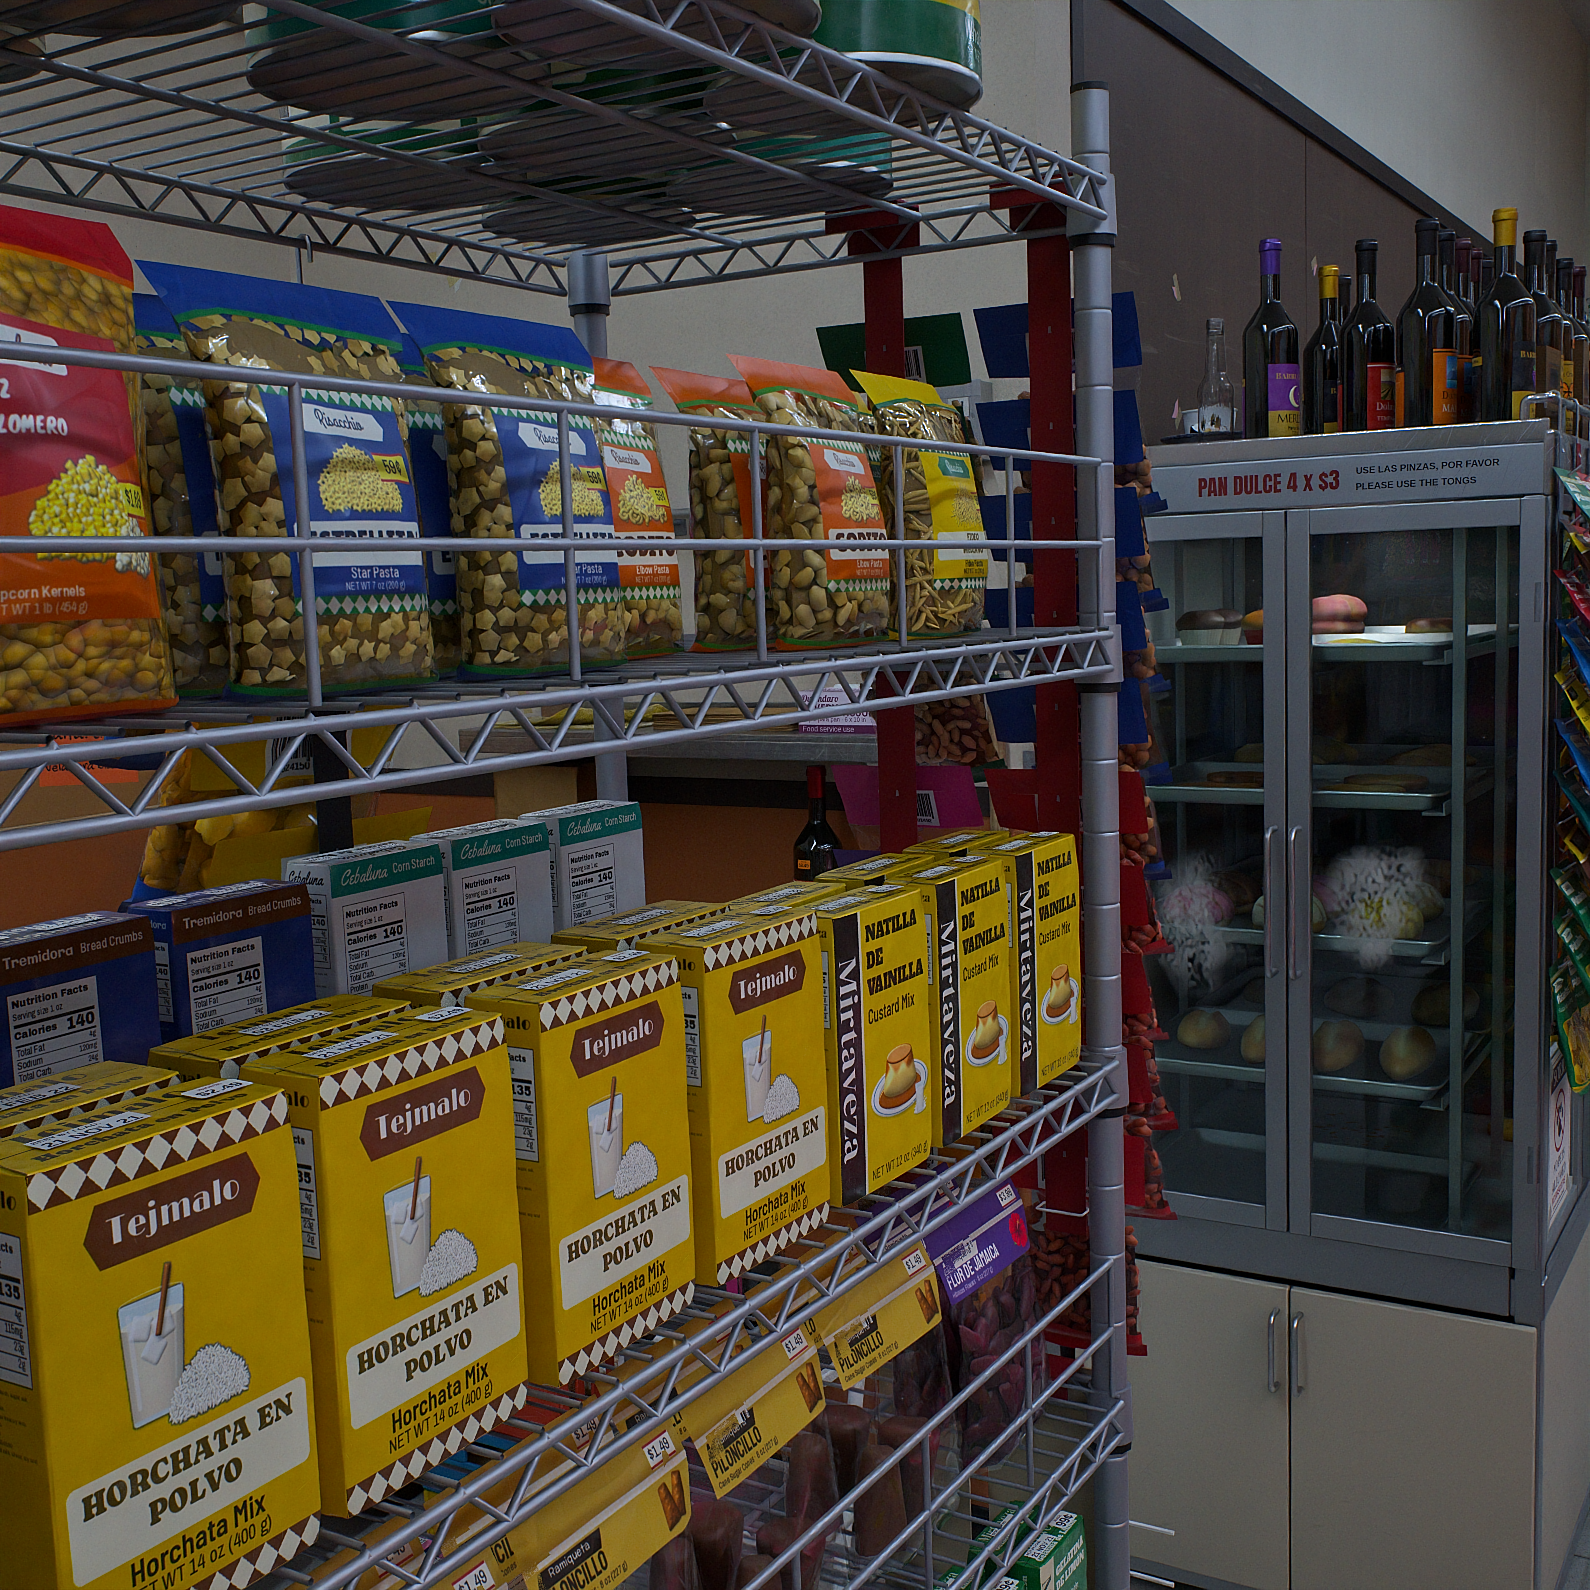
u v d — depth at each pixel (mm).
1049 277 1258
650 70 925
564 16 827
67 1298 556
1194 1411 2647
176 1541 593
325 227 3253
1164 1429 2675
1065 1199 1336
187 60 3099
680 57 920
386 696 694
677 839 3008
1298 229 3640
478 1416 723
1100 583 1226
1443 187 4750
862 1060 984
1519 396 2307
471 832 1293
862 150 1172
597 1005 779
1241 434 2709
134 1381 578
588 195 1235
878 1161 1003
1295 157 3608
